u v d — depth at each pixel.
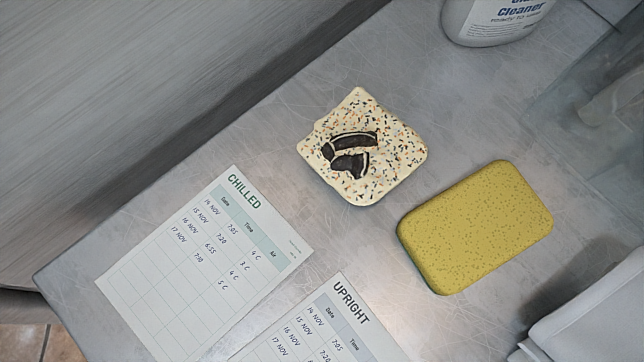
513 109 0.412
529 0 0.368
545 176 0.394
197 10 0.333
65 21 0.265
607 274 0.312
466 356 0.353
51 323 0.591
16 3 0.237
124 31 0.301
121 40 0.305
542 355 0.328
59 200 0.393
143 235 0.378
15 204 0.357
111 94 0.338
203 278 0.367
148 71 0.346
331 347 0.353
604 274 0.315
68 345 1.167
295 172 0.394
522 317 0.361
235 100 0.472
